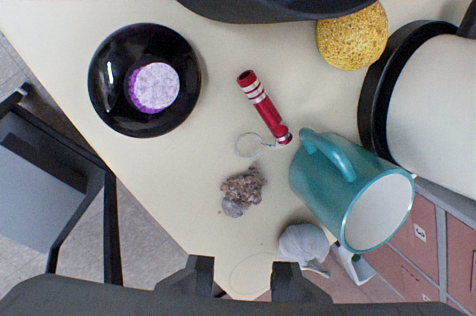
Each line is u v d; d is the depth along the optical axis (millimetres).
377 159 251
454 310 117
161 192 277
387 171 231
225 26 242
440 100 243
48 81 210
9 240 1132
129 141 250
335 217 243
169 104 207
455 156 236
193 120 263
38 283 118
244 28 248
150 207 279
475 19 253
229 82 261
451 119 234
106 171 955
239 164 295
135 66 188
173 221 293
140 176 265
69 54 209
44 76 208
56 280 122
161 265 1445
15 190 775
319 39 261
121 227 1295
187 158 274
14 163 750
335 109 310
